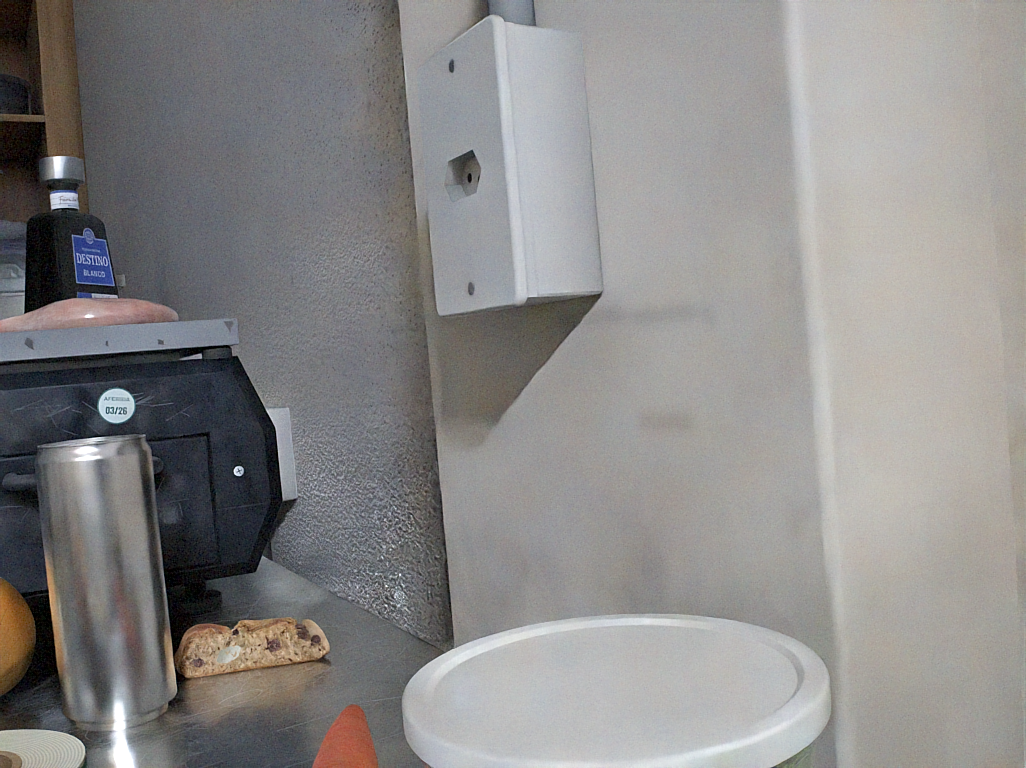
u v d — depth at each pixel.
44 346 0.624
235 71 1.226
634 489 0.398
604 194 0.397
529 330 0.459
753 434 0.334
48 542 0.467
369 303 0.896
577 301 0.421
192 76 1.435
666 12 0.353
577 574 0.441
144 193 1.867
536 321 0.452
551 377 0.445
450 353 0.534
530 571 0.479
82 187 2.618
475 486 0.522
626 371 0.395
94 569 0.463
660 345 0.374
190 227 1.531
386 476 0.898
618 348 0.398
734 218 0.333
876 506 0.317
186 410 0.665
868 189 0.318
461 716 0.254
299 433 1.121
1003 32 0.342
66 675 0.468
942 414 0.336
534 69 0.386
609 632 0.318
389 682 0.514
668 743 0.225
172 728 0.468
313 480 1.091
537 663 0.292
